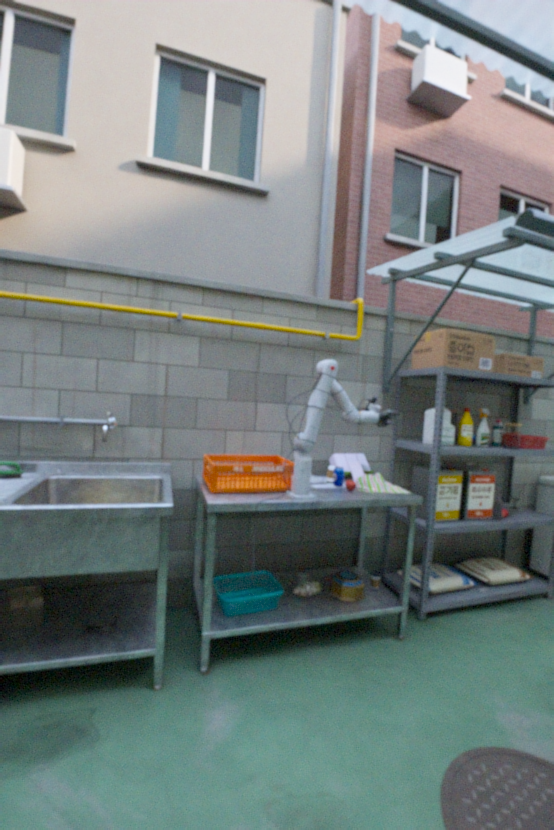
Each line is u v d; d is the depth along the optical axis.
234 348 2.378
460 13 0.981
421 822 1.161
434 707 1.657
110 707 1.547
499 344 3.070
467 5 0.971
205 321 2.261
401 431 2.808
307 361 2.539
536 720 1.597
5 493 1.631
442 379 2.305
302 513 2.589
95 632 1.730
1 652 1.542
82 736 1.398
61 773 1.245
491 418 3.084
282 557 2.560
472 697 1.726
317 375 2.568
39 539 1.467
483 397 3.044
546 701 1.712
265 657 1.940
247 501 1.794
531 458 3.258
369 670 1.884
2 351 1.982
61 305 2.059
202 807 1.174
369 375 2.696
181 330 2.271
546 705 1.686
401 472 2.829
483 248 1.885
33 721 1.443
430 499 2.344
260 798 1.217
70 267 2.049
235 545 2.450
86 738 1.391
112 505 1.547
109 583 2.217
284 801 1.211
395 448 2.782
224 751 1.384
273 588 2.160
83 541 1.519
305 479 1.911
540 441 2.706
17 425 2.024
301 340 2.518
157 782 1.246
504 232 1.713
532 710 1.654
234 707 1.599
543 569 3.069
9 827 1.061
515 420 3.128
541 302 3.085
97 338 2.127
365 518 2.653
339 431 2.644
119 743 1.383
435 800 1.235
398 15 1.014
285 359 2.489
